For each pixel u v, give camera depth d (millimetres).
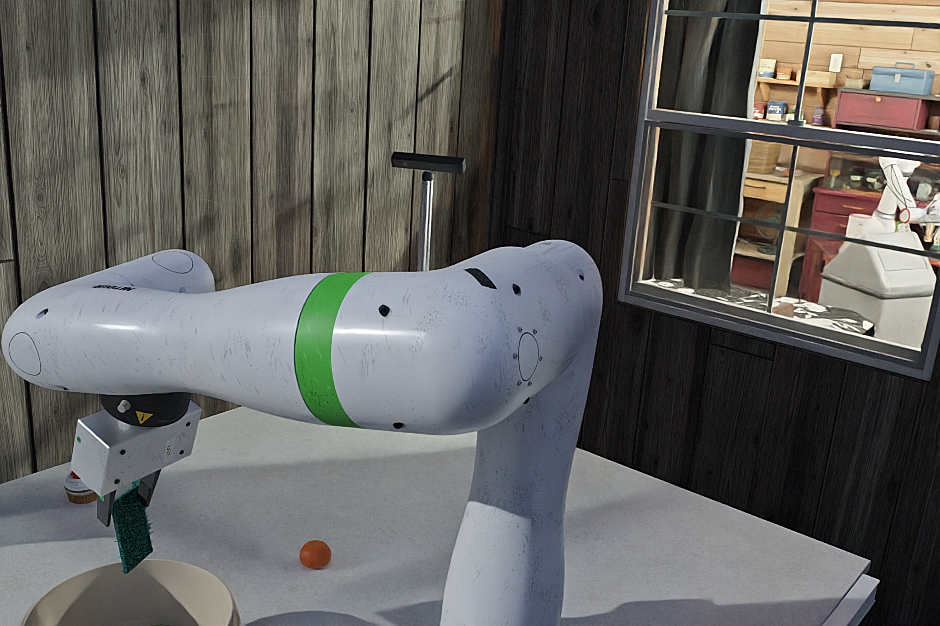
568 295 741
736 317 2547
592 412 2900
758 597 1504
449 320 633
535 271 726
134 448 1048
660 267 2672
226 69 2033
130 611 1281
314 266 2382
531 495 860
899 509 2344
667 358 2692
